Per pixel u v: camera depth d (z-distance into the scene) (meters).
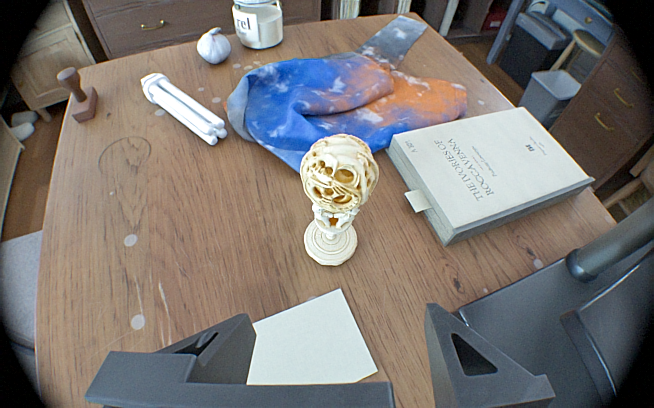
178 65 0.451
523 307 0.230
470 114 0.417
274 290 0.270
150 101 0.402
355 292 0.272
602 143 1.185
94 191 0.318
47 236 0.284
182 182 0.329
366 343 0.249
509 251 0.302
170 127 0.375
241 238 0.296
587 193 0.350
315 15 1.512
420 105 0.414
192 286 0.268
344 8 1.592
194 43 0.488
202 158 0.349
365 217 0.316
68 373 0.218
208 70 0.445
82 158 0.343
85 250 0.279
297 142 0.358
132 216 0.303
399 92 0.430
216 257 0.284
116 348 0.234
